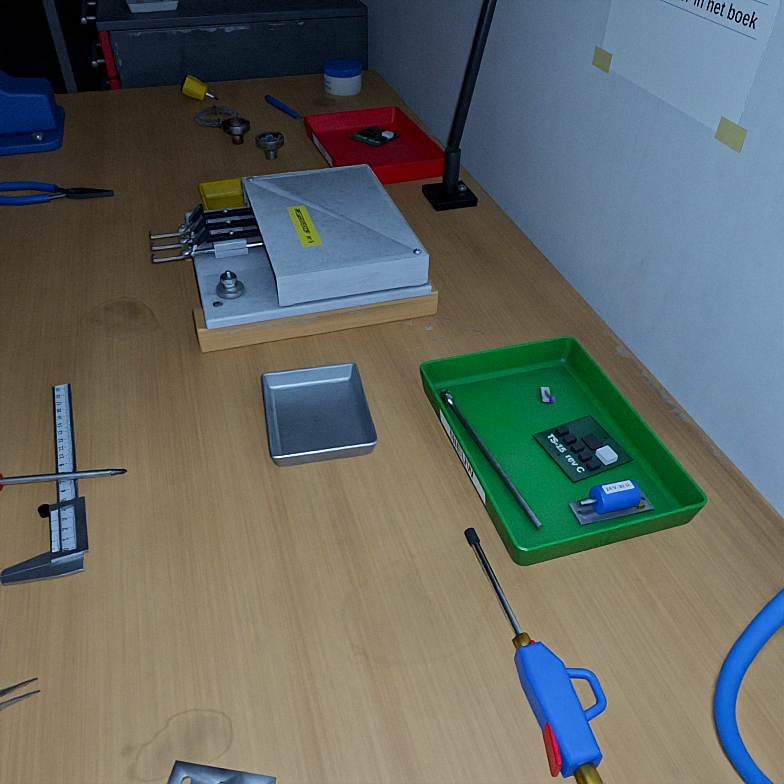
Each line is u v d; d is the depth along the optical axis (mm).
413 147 1089
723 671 378
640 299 720
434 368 654
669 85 619
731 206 577
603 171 741
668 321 683
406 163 978
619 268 745
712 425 649
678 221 642
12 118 1054
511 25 872
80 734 421
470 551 527
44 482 569
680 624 484
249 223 776
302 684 447
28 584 498
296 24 1337
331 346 712
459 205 940
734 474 590
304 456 578
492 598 497
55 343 707
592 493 548
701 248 620
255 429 620
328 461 593
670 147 634
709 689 450
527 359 681
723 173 578
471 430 608
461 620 483
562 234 846
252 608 487
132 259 830
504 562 520
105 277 800
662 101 633
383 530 540
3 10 5110
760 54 520
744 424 608
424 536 536
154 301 766
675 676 456
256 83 1308
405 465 591
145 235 874
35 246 849
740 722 434
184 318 743
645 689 449
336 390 656
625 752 420
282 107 1194
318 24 1349
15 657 457
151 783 402
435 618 484
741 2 528
